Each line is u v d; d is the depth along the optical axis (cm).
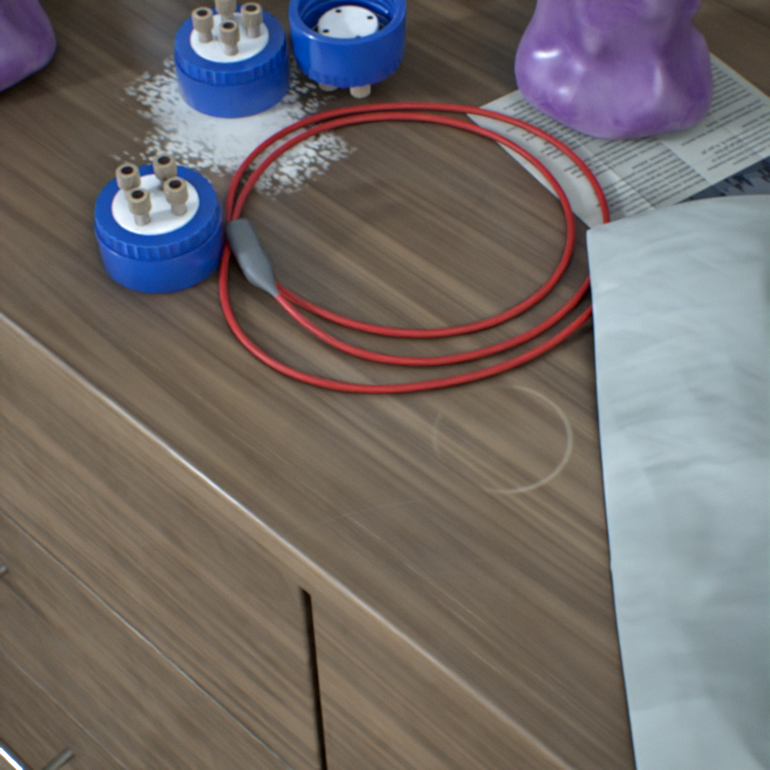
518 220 71.6
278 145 75.1
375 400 65.0
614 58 72.3
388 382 65.6
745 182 72.9
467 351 66.6
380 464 62.9
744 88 77.2
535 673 56.7
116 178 69.8
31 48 77.0
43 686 109.5
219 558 69.4
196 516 68.4
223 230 69.9
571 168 73.7
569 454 63.0
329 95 77.5
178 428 64.2
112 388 65.6
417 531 60.8
